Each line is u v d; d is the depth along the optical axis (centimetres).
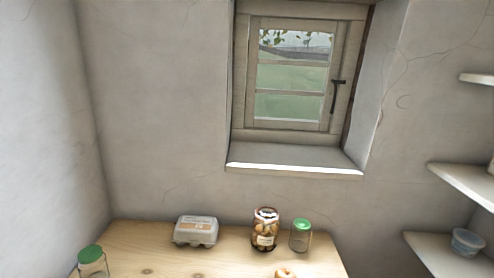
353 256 101.4
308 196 91.4
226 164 87.5
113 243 84.2
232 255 82.1
